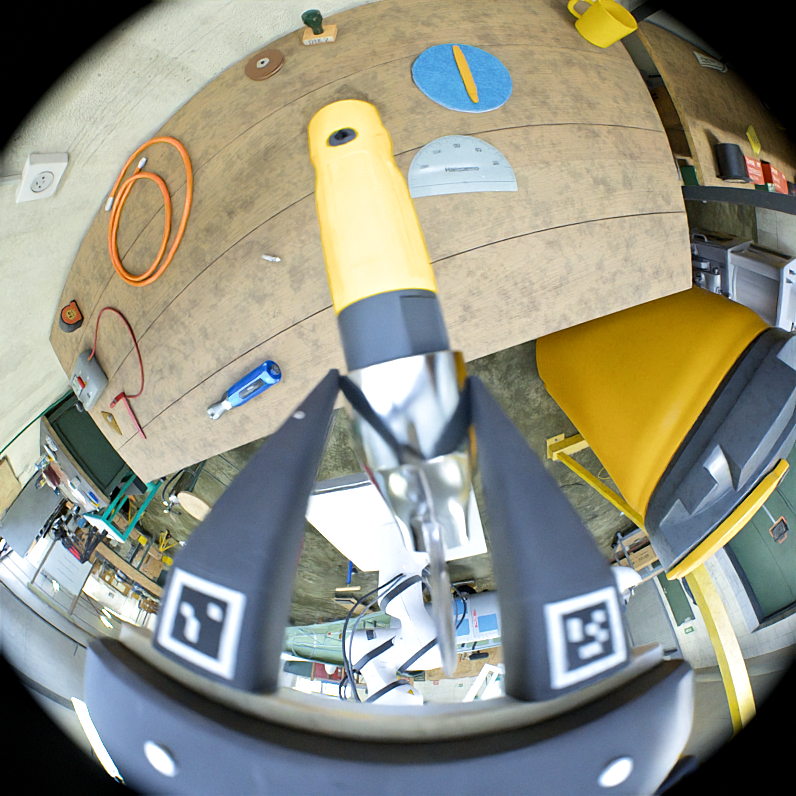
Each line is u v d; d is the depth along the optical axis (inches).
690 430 17.07
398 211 3.18
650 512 21.82
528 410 62.15
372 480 3.75
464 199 12.05
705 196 7.77
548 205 11.71
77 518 104.79
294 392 18.87
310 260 13.99
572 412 42.95
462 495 3.74
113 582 247.32
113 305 13.88
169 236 11.92
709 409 14.97
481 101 8.21
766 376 8.28
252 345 16.82
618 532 105.16
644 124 6.34
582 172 10.07
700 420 15.93
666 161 7.53
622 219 11.27
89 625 82.91
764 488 8.84
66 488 40.92
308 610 170.75
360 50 6.13
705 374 15.70
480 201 12.05
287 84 7.25
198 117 7.28
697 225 30.41
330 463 71.92
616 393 28.50
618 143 8.10
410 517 3.86
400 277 3.17
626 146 8.04
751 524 47.60
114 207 9.02
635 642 144.92
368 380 3.18
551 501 2.13
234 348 16.88
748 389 10.14
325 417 3.12
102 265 11.67
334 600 135.26
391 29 5.02
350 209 3.09
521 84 7.12
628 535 98.59
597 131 8.03
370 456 3.41
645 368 23.62
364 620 90.22
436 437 3.17
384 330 3.20
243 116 8.14
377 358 3.26
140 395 19.02
